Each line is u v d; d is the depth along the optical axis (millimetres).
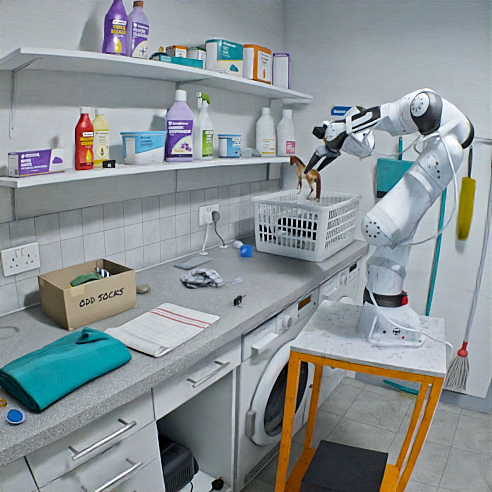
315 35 2208
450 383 2030
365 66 2085
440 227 1972
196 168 1894
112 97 1422
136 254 1663
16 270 1198
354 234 2346
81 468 828
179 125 1494
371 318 1122
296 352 1111
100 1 1256
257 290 1515
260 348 1383
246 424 1471
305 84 2323
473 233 1929
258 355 1461
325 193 2341
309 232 2032
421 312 2182
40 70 1143
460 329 2053
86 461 844
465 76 1770
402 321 1093
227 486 1527
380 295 1104
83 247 1433
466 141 965
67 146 1306
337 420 2093
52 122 1234
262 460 1690
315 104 2316
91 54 1048
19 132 1137
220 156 1808
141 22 1303
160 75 1476
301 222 1858
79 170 1192
